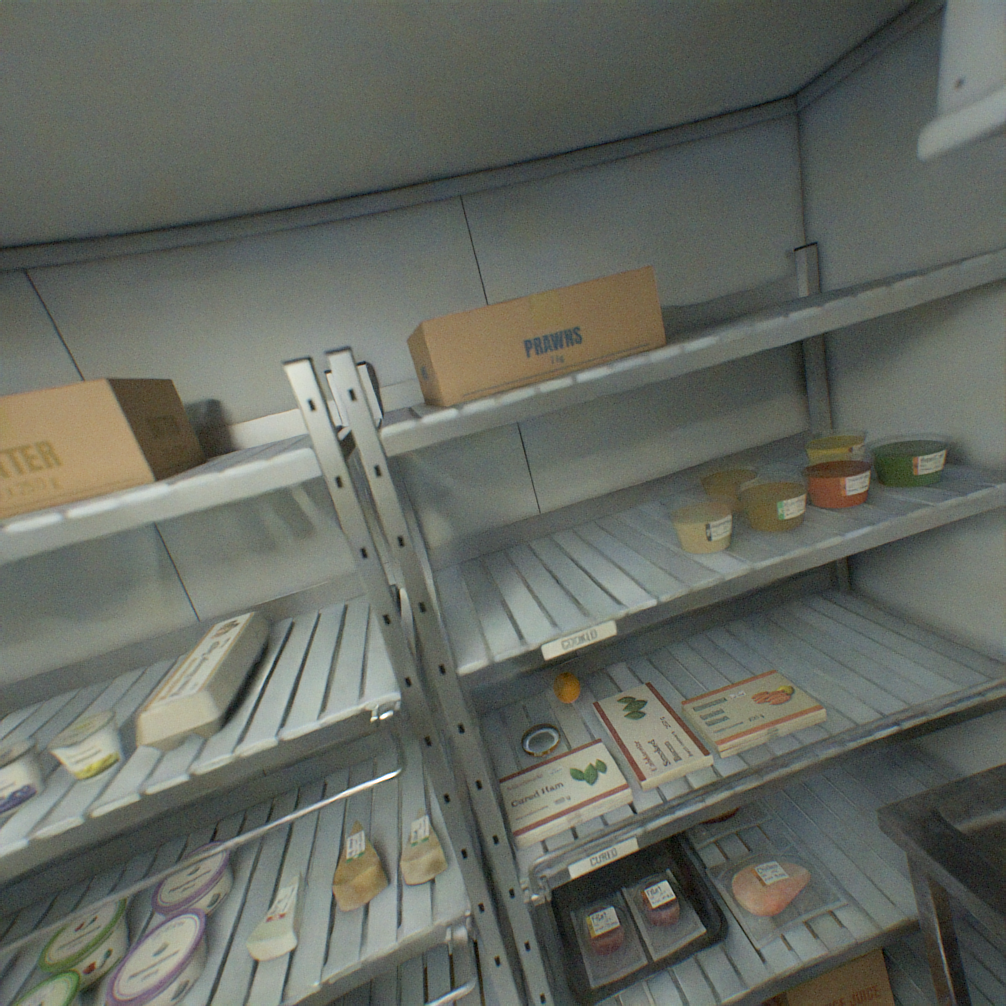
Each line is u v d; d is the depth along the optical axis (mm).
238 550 1103
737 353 777
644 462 1268
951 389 1040
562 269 1139
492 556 1179
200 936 875
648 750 1022
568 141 1029
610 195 1132
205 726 761
